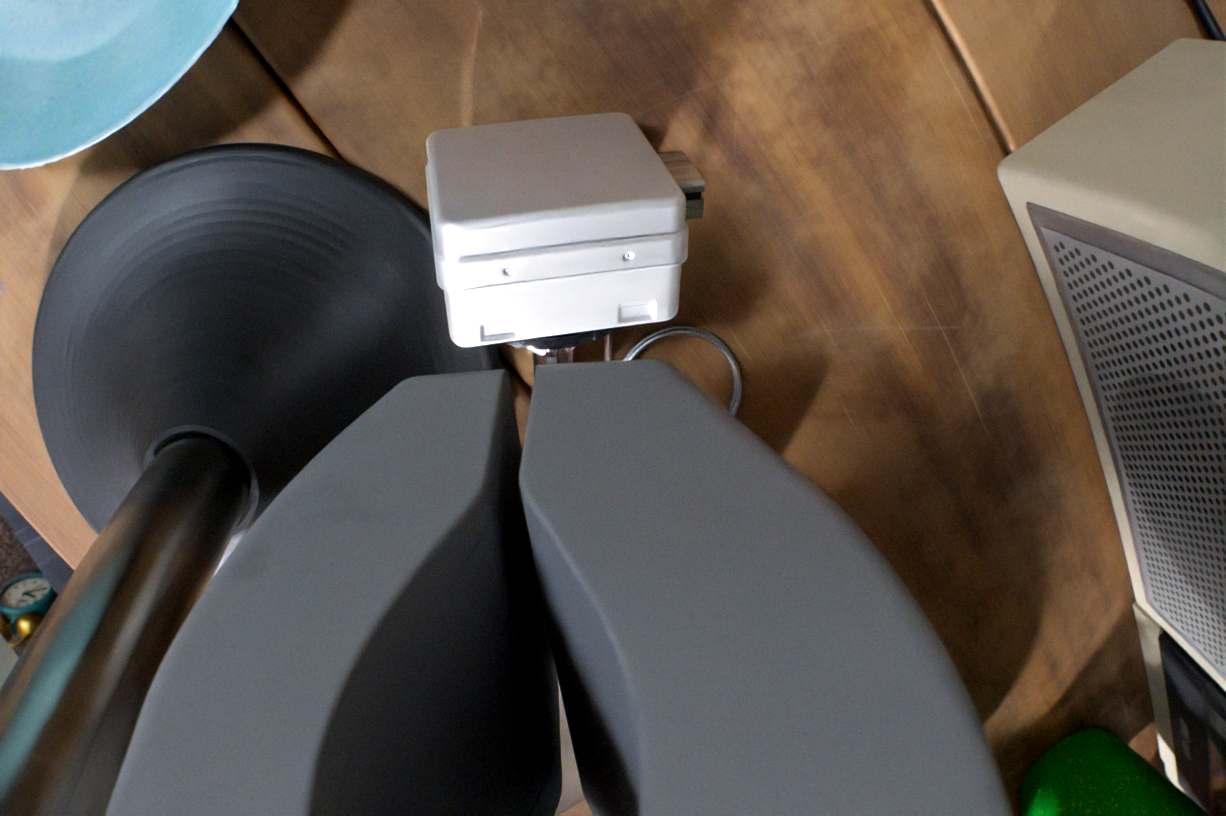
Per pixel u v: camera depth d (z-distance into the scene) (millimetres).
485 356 183
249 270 160
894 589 62
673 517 72
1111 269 151
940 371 208
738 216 186
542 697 109
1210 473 151
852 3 170
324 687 57
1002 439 219
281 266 162
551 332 148
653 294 147
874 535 224
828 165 184
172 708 55
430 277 175
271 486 151
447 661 76
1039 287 203
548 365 98
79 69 145
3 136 138
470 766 86
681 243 141
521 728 100
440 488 77
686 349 196
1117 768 248
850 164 184
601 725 81
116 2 143
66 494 186
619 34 167
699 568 66
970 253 197
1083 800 246
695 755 52
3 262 162
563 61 168
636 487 76
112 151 159
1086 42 179
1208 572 174
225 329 154
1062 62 180
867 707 53
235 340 153
